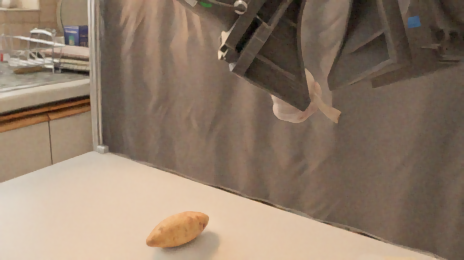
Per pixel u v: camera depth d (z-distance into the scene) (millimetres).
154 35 778
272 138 710
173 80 787
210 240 608
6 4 1465
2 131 913
